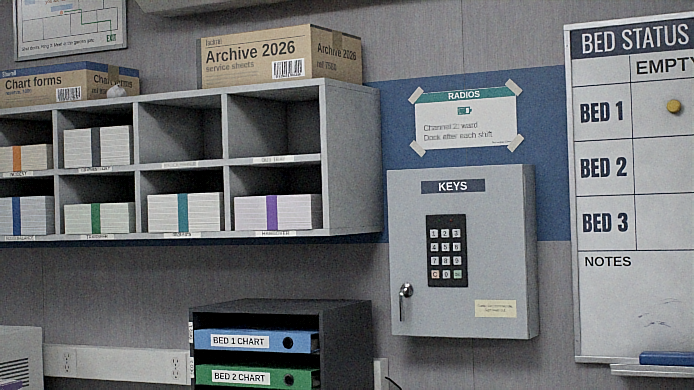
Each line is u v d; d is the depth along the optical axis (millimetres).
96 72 2746
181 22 2893
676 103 2259
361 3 2641
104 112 2831
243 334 2407
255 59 2457
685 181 2269
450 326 2431
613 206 2341
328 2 2684
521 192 2352
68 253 3083
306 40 2389
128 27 2977
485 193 2391
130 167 2601
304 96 2589
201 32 2863
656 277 2299
